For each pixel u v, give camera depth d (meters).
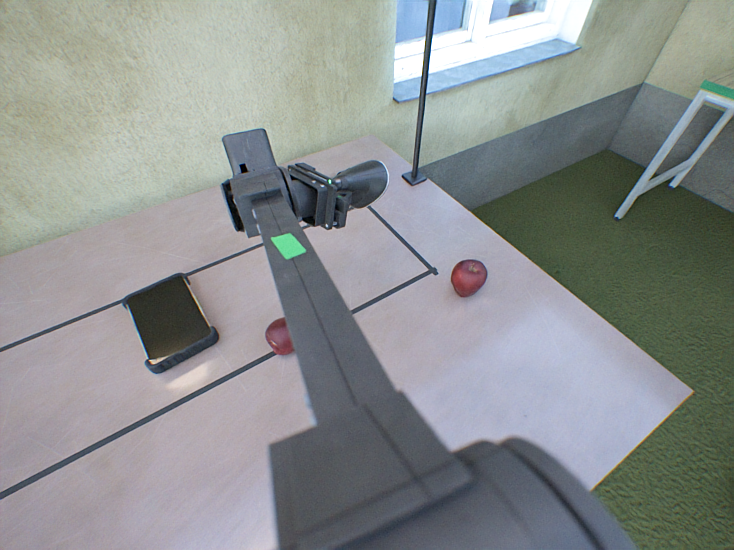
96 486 0.600
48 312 0.828
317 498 0.089
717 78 1.610
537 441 0.638
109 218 1.152
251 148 0.443
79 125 0.953
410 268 0.904
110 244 0.970
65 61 0.858
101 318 0.816
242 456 0.627
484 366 0.732
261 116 1.192
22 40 0.800
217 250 0.952
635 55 2.117
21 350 0.766
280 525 0.088
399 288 0.863
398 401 0.119
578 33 1.742
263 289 0.866
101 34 0.860
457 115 1.670
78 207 1.083
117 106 0.970
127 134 1.025
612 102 2.337
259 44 1.050
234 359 0.747
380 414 0.115
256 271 0.903
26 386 0.714
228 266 0.915
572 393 0.694
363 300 0.842
